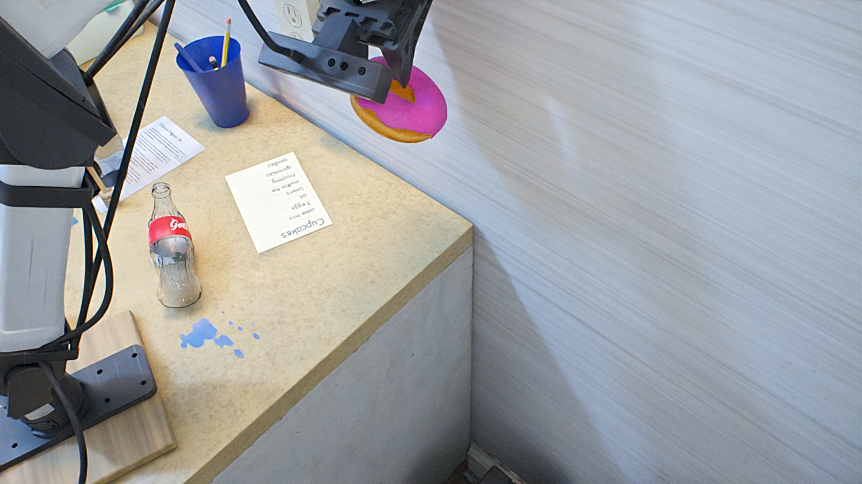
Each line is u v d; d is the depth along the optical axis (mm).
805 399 591
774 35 405
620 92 525
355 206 839
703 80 463
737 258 546
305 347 701
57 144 413
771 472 699
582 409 931
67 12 380
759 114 448
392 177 873
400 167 866
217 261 787
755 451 697
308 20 729
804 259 496
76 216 849
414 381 936
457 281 865
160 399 656
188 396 666
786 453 660
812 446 624
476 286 926
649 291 658
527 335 909
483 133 690
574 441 1022
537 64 571
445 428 1187
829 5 370
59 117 401
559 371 908
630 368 773
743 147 474
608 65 516
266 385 671
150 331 722
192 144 936
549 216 699
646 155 547
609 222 635
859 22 364
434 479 1322
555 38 538
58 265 499
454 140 737
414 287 772
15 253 470
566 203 665
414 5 538
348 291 749
